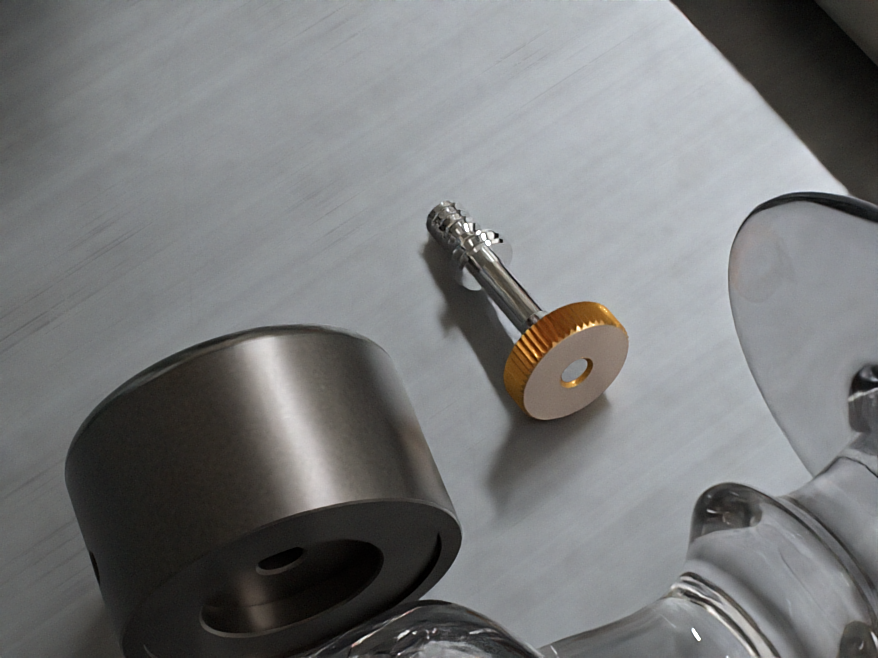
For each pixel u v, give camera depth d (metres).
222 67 0.379
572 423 0.348
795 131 0.370
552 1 0.383
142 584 0.298
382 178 0.369
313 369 0.305
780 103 0.372
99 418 0.307
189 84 0.378
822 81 0.374
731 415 0.348
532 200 0.366
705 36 0.379
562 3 0.383
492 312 0.357
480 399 0.351
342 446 0.300
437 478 0.311
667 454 0.345
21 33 0.384
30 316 0.360
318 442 0.299
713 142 0.369
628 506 0.342
